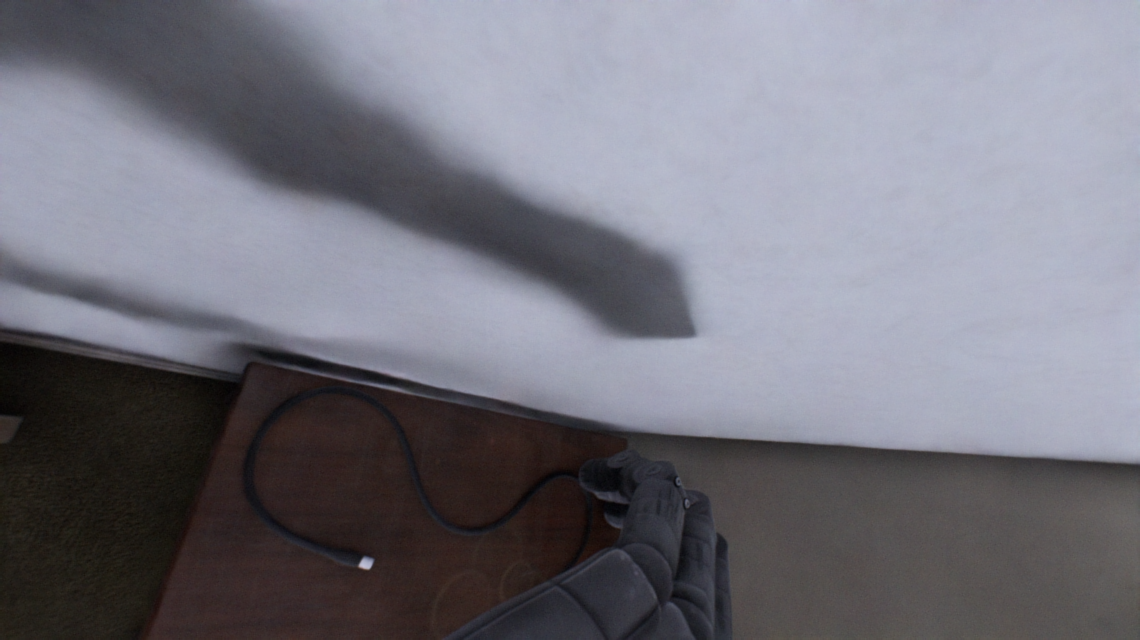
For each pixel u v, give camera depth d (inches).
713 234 4.46
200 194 5.14
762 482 23.48
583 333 8.60
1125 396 7.78
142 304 11.68
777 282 5.31
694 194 3.86
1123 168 2.95
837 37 2.37
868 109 2.78
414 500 18.72
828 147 3.13
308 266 7.03
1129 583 14.02
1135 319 4.98
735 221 4.18
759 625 21.47
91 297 11.70
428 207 4.71
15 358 24.33
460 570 19.67
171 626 13.10
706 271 5.28
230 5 2.68
